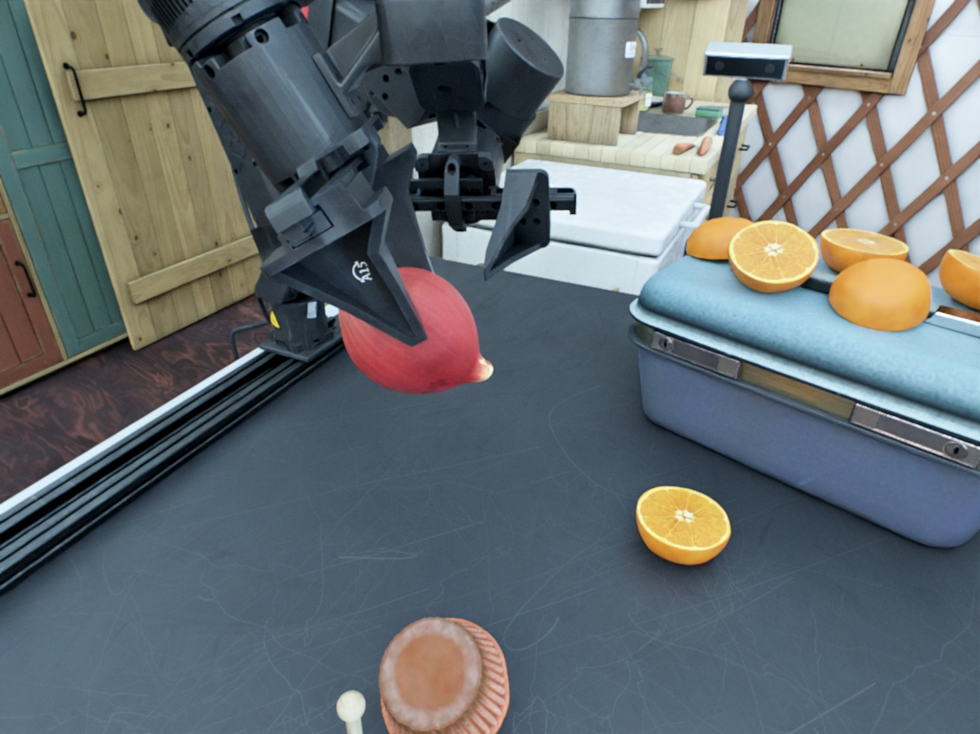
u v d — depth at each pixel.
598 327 0.840
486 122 0.483
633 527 0.522
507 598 0.458
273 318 0.703
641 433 0.636
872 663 0.419
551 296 0.925
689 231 1.746
